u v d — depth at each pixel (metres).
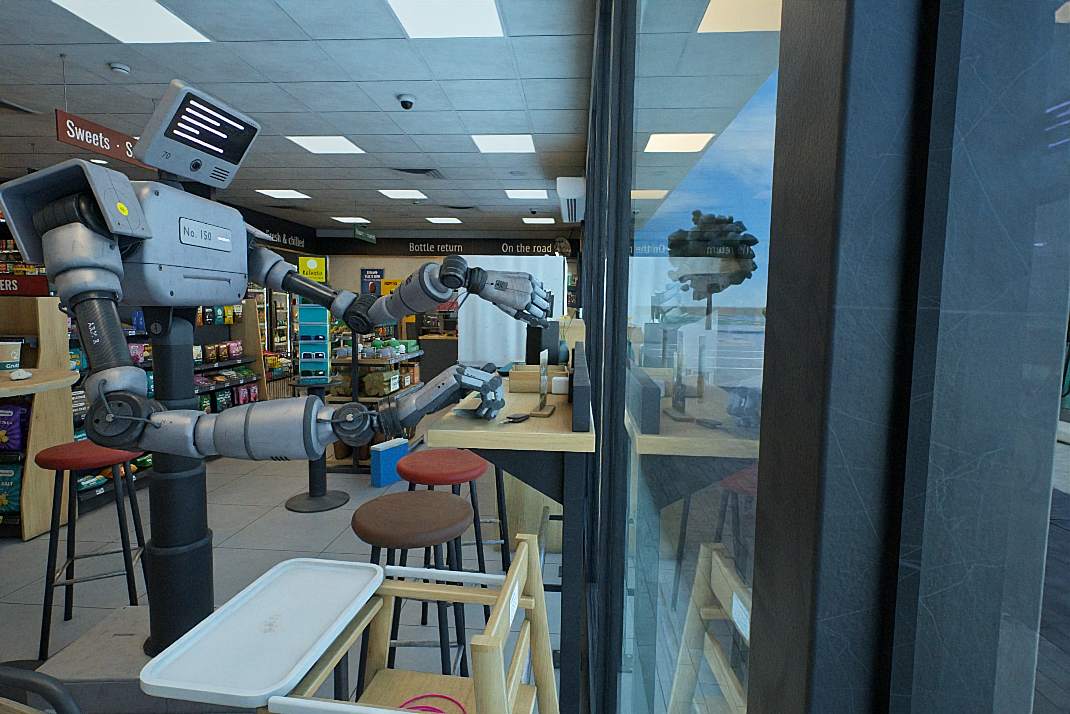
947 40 0.131
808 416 0.154
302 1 2.856
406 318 10.912
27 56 3.573
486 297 1.770
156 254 1.389
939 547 0.146
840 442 0.145
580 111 4.398
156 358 1.589
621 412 1.253
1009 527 0.144
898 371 0.143
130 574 2.124
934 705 0.149
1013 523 0.144
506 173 6.508
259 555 2.855
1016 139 0.136
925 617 0.147
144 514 3.379
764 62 3.695
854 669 0.150
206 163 1.614
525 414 1.341
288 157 5.945
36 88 4.115
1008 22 0.134
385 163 6.131
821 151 0.150
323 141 5.311
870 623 0.149
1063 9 0.133
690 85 4.092
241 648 0.898
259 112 4.539
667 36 3.358
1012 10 0.134
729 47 3.489
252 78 3.853
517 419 1.291
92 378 1.117
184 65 3.661
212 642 0.913
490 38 3.200
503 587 0.895
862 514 0.146
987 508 0.144
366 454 4.298
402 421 1.182
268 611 1.005
